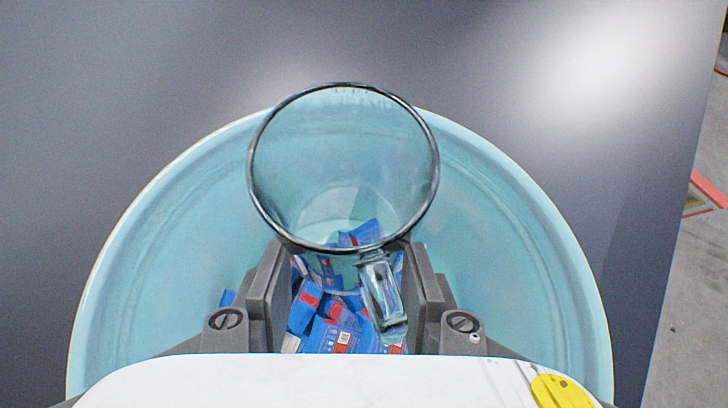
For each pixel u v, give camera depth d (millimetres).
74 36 580
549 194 549
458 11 627
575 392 71
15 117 541
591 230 538
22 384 453
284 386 69
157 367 73
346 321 421
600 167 565
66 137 537
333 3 619
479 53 607
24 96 550
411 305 130
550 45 618
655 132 585
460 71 597
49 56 569
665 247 537
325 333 364
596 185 557
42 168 524
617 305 512
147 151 537
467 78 594
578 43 622
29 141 533
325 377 71
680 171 569
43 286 483
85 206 513
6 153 527
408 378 72
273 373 72
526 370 75
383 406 66
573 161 565
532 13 633
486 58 606
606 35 629
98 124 544
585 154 569
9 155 526
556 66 608
